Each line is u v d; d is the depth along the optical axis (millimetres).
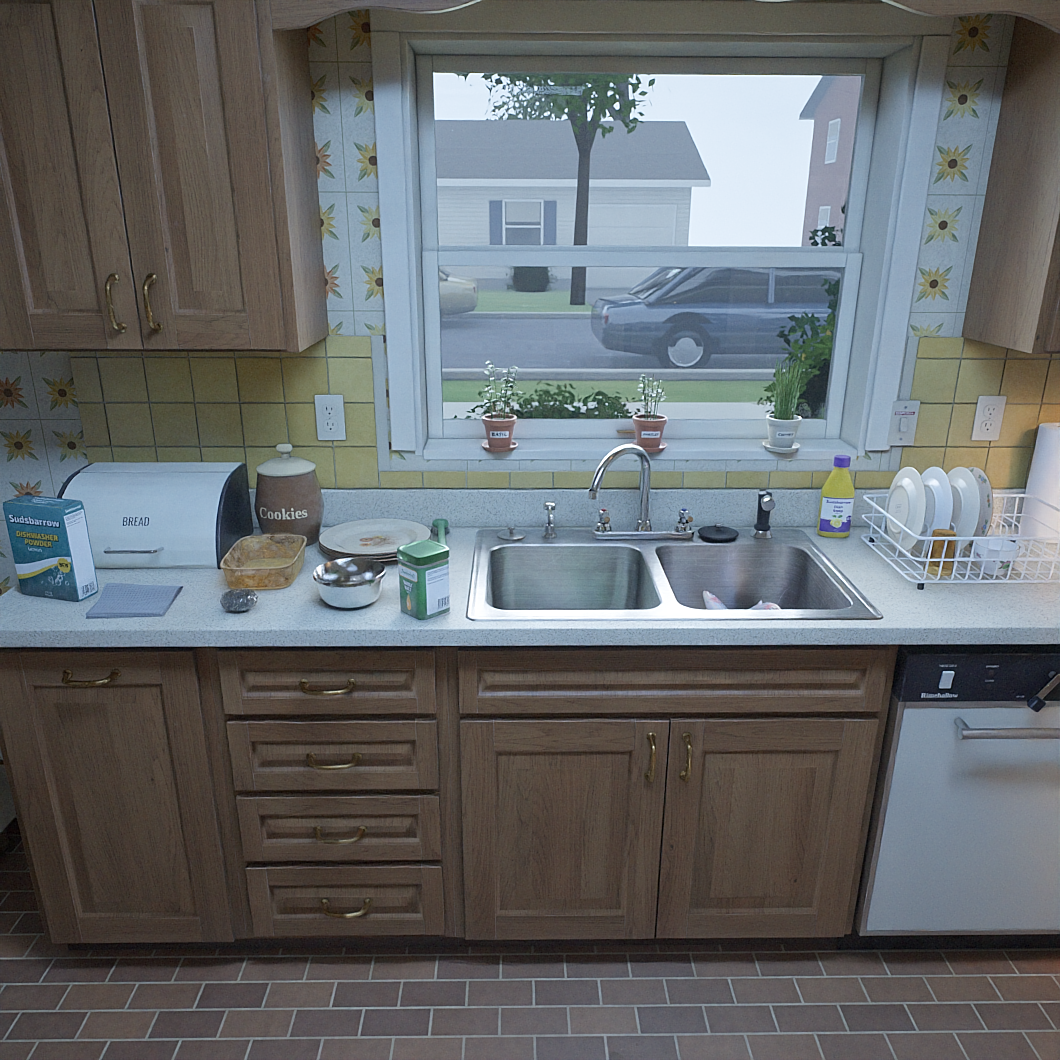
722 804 1896
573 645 1719
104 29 1609
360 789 1889
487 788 1871
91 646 1704
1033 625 1727
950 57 1940
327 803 1879
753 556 2167
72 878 1942
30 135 1669
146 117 1660
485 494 2249
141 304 1777
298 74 1829
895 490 2054
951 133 1993
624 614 1763
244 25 1610
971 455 2245
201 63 1633
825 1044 1883
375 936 2029
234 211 1723
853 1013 1958
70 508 1764
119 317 1785
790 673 1793
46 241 1734
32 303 1780
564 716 1834
